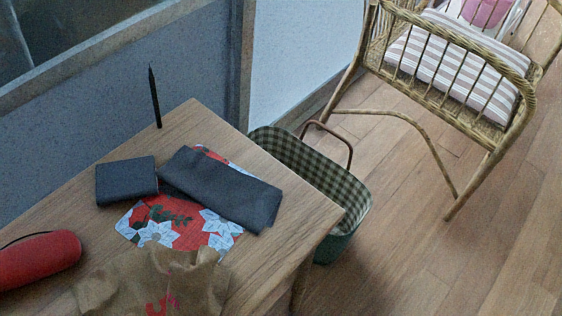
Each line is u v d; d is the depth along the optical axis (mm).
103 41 719
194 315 545
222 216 673
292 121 1518
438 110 1120
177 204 683
